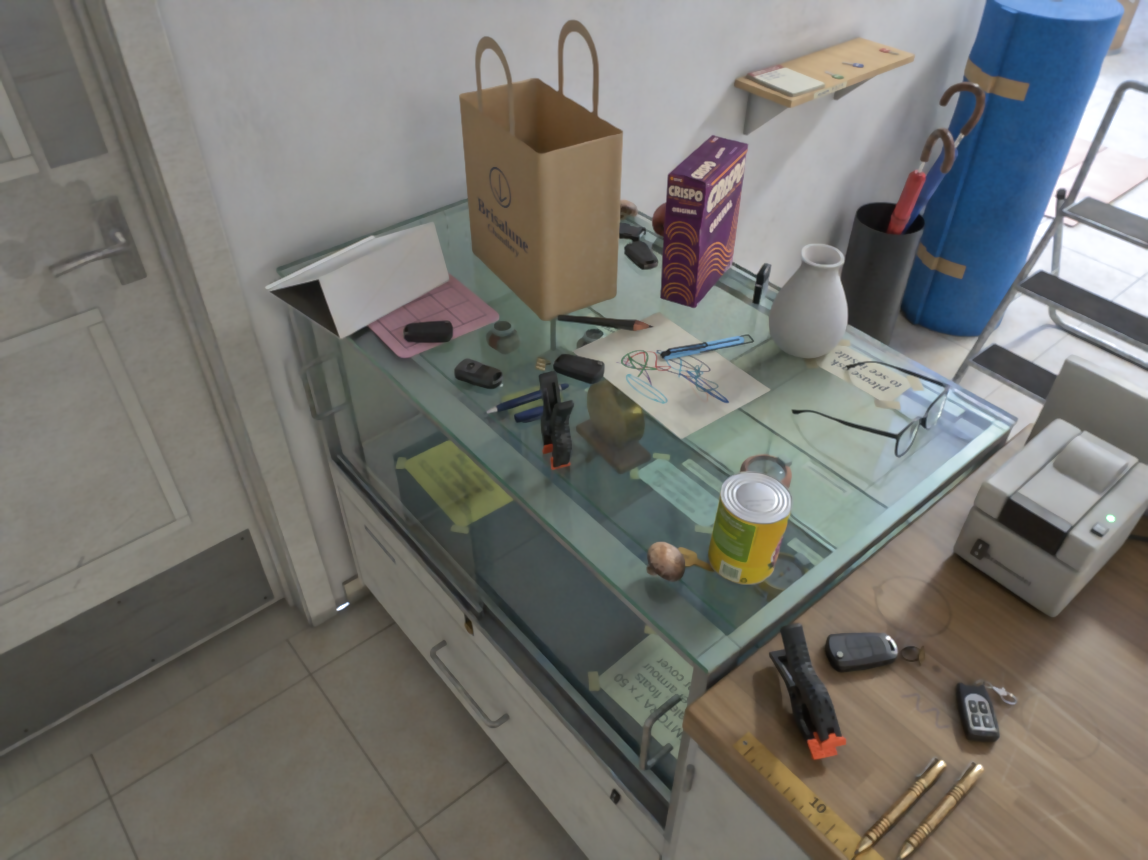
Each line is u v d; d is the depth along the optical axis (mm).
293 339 1588
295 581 1929
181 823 1691
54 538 1602
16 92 1197
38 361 1413
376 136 1480
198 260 1374
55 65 1210
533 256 1272
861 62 2085
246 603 2016
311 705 1885
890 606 965
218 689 1913
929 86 2587
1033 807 795
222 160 1329
